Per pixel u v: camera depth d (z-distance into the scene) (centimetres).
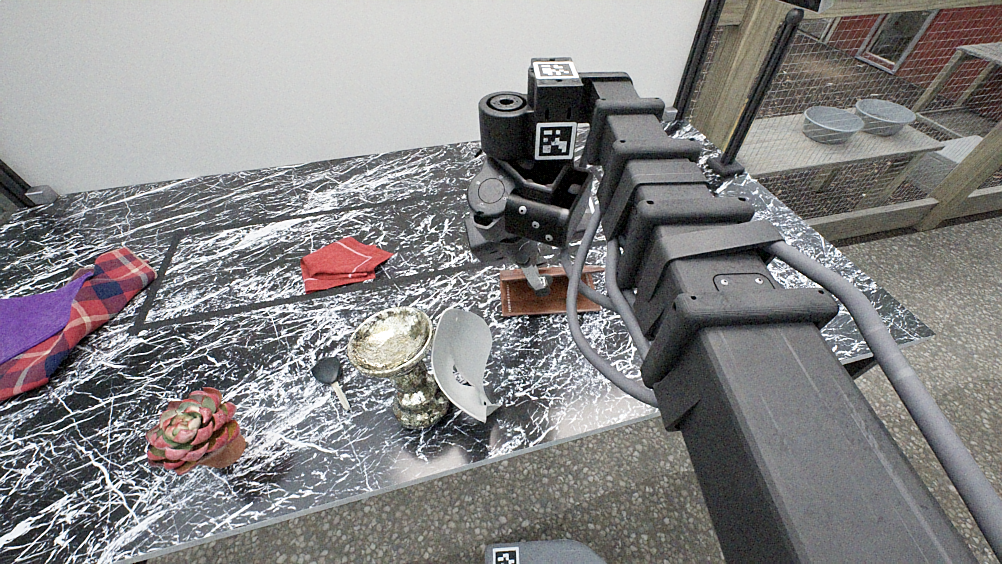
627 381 18.8
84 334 56.4
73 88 69.2
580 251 25.8
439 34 77.8
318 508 44.3
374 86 81.7
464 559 102.2
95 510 43.2
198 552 102.9
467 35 79.2
